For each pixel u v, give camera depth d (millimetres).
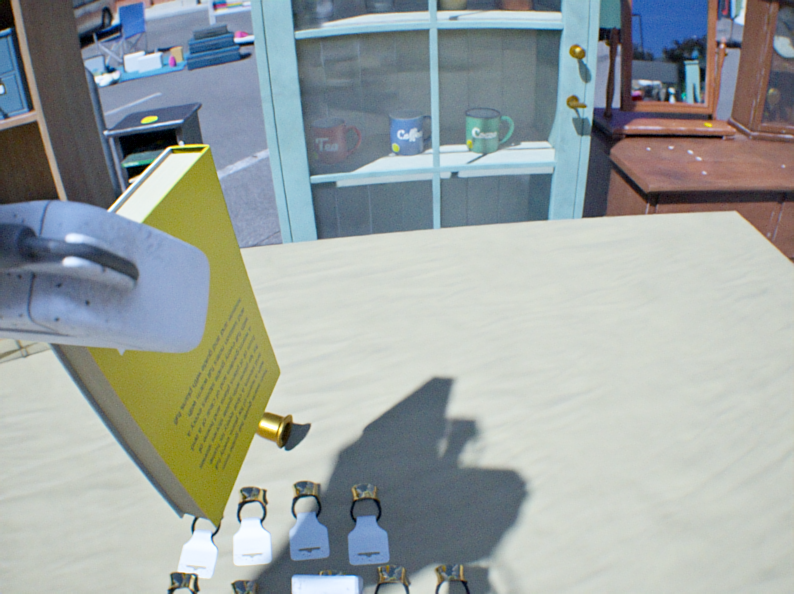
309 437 656
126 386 269
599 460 607
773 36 1200
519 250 976
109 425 295
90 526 540
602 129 1361
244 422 411
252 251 1008
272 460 628
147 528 545
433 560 519
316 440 652
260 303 877
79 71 1182
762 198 1170
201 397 347
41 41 979
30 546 508
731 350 740
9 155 1296
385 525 555
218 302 362
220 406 373
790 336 755
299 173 1122
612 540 520
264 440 653
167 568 506
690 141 1333
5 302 128
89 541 523
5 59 944
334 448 642
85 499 570
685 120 1375
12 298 128
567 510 557
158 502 574
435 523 555
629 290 870
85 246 122
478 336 795
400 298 874
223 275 366
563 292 872
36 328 135
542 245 988
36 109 1009
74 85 1161
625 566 494
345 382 731
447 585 495
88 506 562
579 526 539
